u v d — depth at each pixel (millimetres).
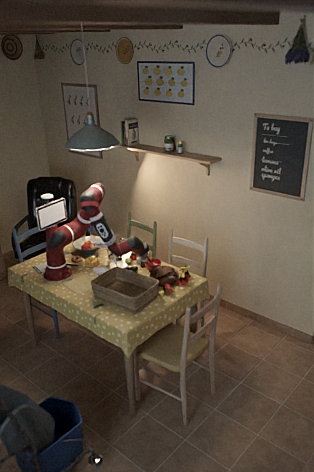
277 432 2810
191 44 3413
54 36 4439
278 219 3422
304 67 2902
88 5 1776
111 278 3047
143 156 4172
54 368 3419
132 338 2614
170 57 3585
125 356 2742
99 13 1826
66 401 2559
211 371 3029
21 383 3278
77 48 4260
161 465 2615
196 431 2835
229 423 2886
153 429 2859
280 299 3667
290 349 3550
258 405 3021
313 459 2625
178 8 2168
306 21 2797
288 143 3143
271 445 2723
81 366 3432
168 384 3227
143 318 2702
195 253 4145
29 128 4960
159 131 3932
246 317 3972
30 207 4444
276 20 2882
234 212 3681
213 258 4014
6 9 1531
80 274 3235
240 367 3373
